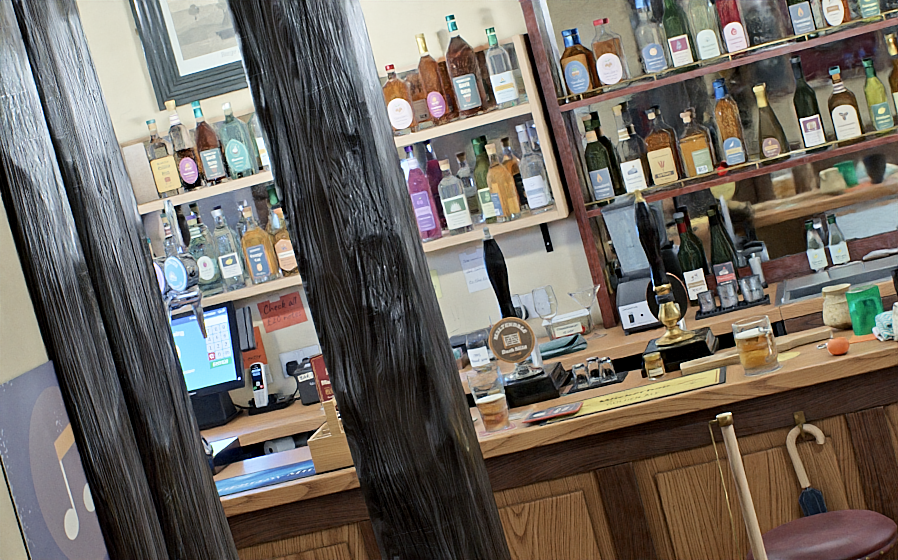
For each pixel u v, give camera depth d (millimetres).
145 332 2078
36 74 1983
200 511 2105
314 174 3302
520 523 4940
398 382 3329
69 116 2022
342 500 5008
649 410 4756
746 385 4706
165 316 2146
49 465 1801
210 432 6733
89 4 7007
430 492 3346
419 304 3328
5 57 1900
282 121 3299
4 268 1814
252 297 7057
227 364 6737
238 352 6735
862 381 4737
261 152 6762
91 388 1910
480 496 3405
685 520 4866
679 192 6541
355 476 4909
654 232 5137
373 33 6844
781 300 6251
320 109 3285
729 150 6545
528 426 4868
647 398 4804
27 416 1781
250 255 6833
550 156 6556
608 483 4881
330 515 5019
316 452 4975
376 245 3301
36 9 2007
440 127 6608
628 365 6843
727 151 6550
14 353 1792
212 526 2129
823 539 4345
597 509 4914
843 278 6361
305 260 3326
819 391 4758
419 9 6804
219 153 6806
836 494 4791
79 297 1935
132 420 2012
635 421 4765
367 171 3286
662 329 6334
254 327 7070
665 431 4838
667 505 4868
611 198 6588
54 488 1799
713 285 6742
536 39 6569
